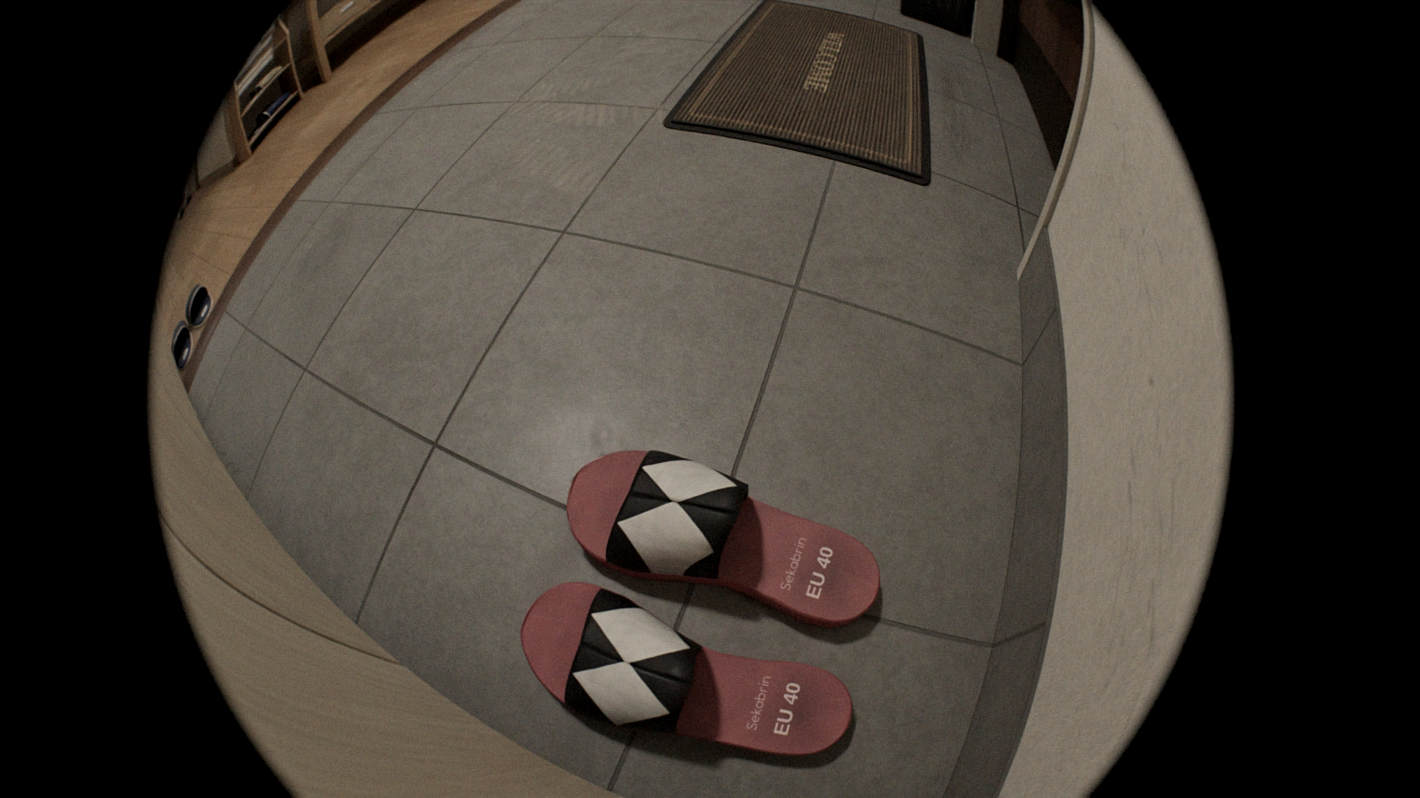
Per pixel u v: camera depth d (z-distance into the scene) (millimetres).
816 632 408
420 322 603
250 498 492
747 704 360
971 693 360
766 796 339
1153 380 223
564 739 372
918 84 823
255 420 555
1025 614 336
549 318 586
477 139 809
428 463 507
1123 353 278
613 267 617
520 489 488
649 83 847
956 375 517
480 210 700
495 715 382
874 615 410
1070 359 388
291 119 1241
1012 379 509
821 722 346
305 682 140
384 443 522
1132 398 254
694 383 532
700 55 900
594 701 343
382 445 521
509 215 685
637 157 725
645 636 354
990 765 266
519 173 735
